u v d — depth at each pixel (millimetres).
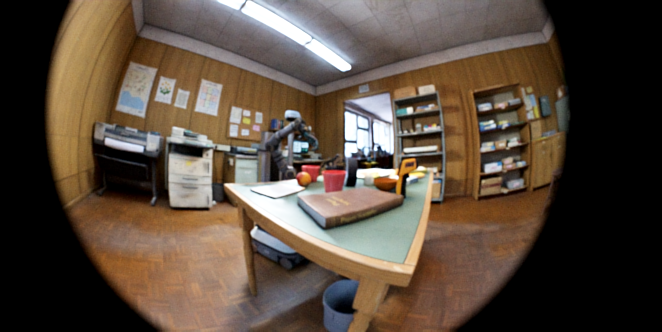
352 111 6372
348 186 769
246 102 3056
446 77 2187
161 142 1569
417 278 468
